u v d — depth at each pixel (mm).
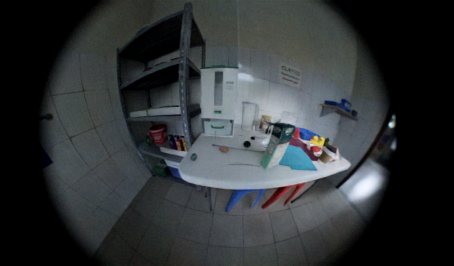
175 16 146
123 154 492
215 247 278
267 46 382
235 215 537
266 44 374
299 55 327
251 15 239
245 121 741
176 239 298
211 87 374
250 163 284
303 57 321
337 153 156
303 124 625
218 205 644
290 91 523
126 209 357
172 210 535
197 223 461
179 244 267
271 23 242
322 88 380
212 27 359
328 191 385
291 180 186
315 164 213
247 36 371
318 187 517
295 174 200
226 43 436
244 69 531
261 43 381
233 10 234
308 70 364
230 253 230
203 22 331
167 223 405
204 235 367
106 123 318
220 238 347
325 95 396
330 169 154
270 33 305
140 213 394
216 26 351
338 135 479
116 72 286
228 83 354
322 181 560
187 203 637
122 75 351
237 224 453
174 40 351
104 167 282
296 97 530
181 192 747
